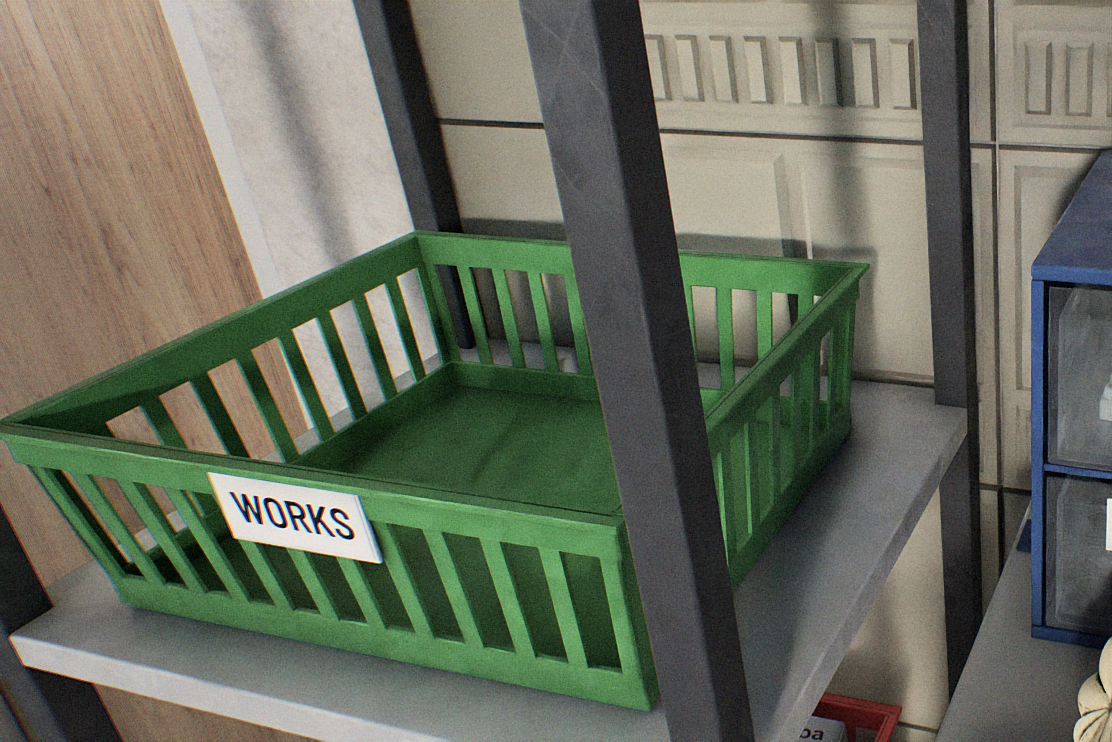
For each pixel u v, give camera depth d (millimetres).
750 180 734
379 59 744
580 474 655
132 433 1220
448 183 801
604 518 410
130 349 1155
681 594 377
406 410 727
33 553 1400
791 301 769
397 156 777
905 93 672
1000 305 730
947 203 664
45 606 554
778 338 785
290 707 489
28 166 1076
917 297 735
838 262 660
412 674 503
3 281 1169
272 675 505
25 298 1170
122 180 1044
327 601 499
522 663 481
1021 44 641
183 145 1000
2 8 992
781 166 726
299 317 648
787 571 566
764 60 692
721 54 698
